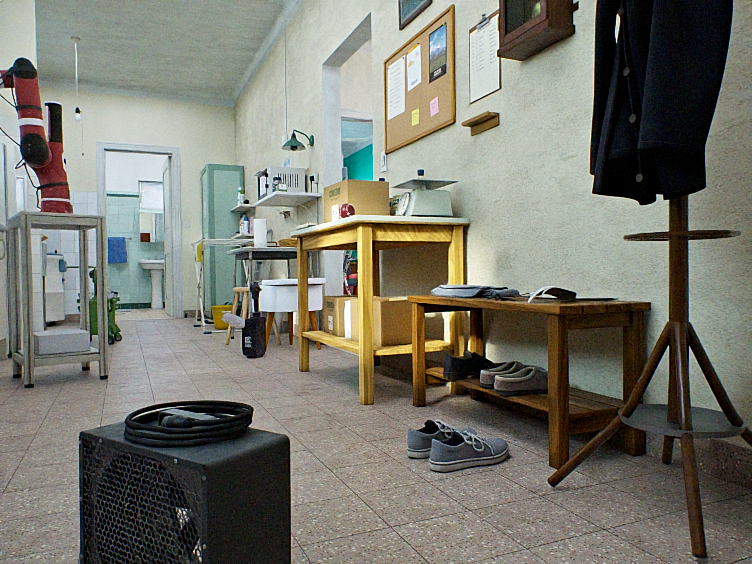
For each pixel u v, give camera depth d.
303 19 4.783
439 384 2.792
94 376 3.154
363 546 1.144
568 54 1.973
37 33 5.679
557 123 2.028
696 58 1.175
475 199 2.507
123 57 6.314
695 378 1.558
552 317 1.572
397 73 3.160
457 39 2.616
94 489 0.902
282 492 0.859
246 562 0.800
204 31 5.667
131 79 7.017
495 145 2.366
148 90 7.327
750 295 1.418
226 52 6.203
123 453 0.842
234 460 0.780
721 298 1.486
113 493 0.925
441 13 2.706
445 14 2.687
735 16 1.440
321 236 2.868
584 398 1.775
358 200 2.671
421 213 2.490
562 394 1.566
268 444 0.837
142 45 5.993
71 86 6.985
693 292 1.558
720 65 1.157
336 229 2.665
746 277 1.426
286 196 4.428
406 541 1.163
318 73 4.452
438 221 2.468
